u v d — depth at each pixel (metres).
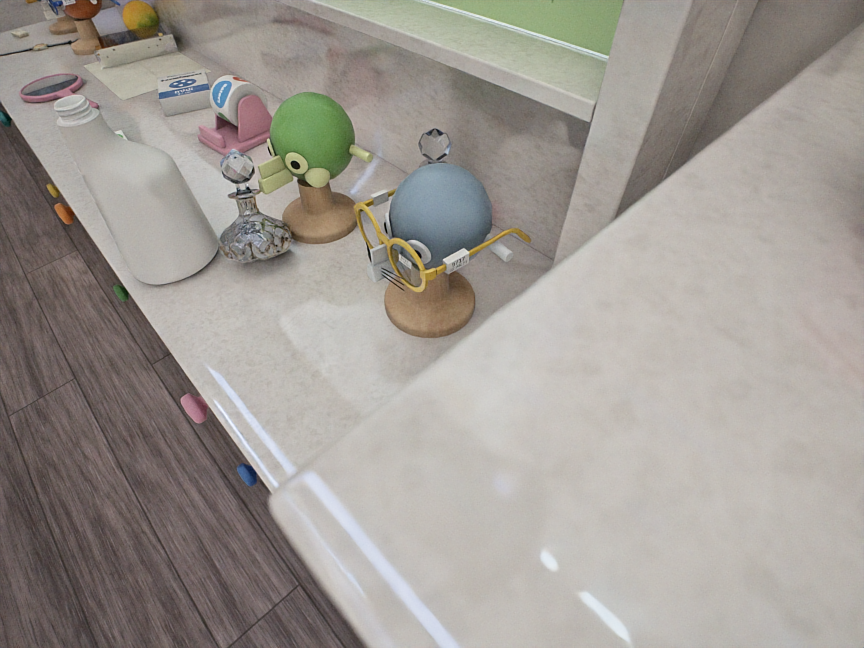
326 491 0.078
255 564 0.794
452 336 0.458
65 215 0.760
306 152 0.470
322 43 0.625
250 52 0.792
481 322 0.470
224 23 0.805
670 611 0.066
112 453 0.926
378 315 0.476
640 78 0.276
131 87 0.852
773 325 0.102
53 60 0.962
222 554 0.804
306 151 0.469
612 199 0.337
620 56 0.277
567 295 0.108
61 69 0.926
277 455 0.378
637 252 0.118
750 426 0.086
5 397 1.011
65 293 1.223
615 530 0.074
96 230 0.571
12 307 1.191
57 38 1.057
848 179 0.141
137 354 1.090
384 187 0.626
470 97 0.487
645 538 0.073
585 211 0.361
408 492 0.078
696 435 0.085
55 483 0.883
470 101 0.490
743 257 0.117
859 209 0.131
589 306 0.106
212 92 0.666
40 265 1.298
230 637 0.722
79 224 1.421
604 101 0.301
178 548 0.809
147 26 1.001
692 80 0.301
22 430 0.958
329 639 0.722
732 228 0.124
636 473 0.080
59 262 1.305
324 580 0.071
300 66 0.698
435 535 0.074
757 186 0.138
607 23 0.344
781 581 0.068
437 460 0.082
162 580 0.775
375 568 0.070
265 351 0.447
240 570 0.787
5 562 0.787
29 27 1.124
